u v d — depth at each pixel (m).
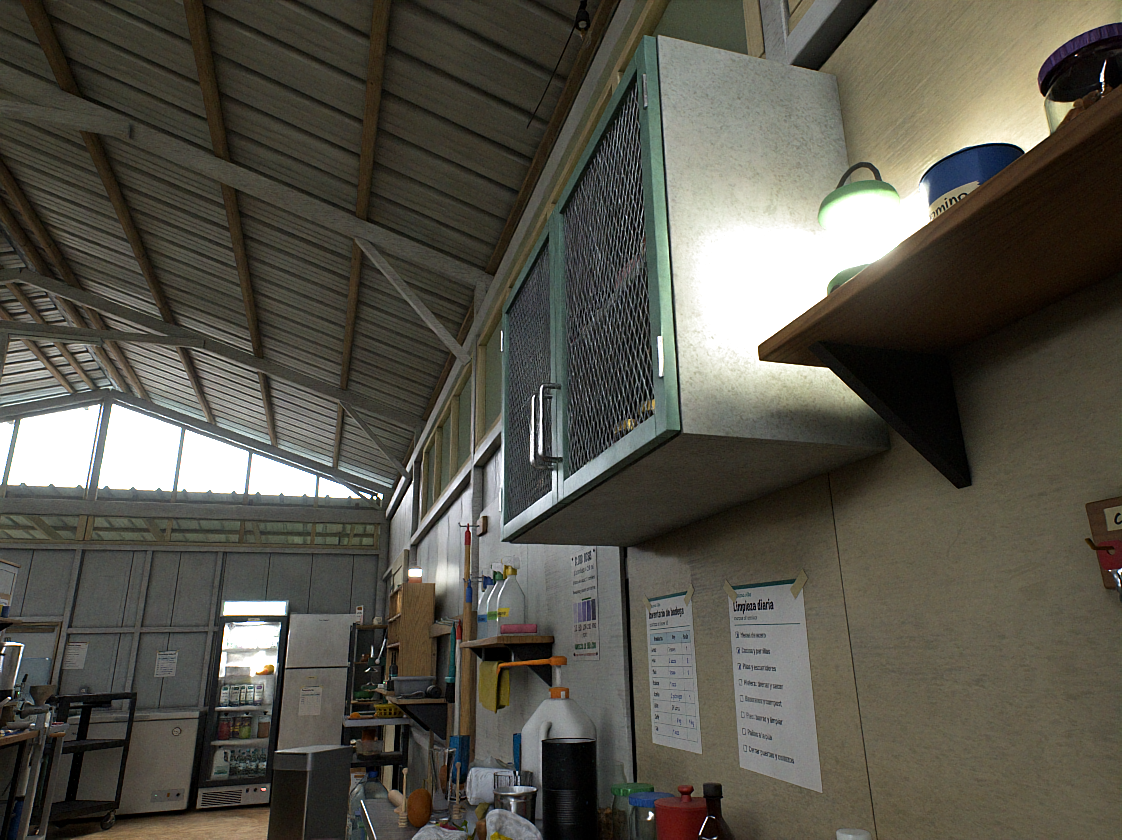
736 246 0.974
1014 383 0.790
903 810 0.895
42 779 6.913
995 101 0.844
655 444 0.926
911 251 0.659
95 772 6.965
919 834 0.870
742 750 1.227
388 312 5.108
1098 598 0.692
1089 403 0.713
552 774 1.369
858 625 0.987
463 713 2.959
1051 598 0.735
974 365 0.840
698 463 1.007
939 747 0.850
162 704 7.863
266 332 5.991
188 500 8.941
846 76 1.100
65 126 3.681
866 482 0.991
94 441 8.394
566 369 1.299
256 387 7.319
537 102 3.027
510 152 3.355
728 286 0.952
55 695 6.330
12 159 4.695
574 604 2.078
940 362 0.869
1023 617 0.762
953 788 0.829
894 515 0.939
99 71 3.698
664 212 0.959
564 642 2.142
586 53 2.659
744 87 1.060
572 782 1.356
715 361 0.913
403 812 1.620
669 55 1.037
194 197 4.444
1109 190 0.573
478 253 4.115
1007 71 0.832
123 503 8.247
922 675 0.880
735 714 1.255
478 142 3.332
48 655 7.748
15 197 4.956
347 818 5.391
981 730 0.800
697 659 1.392
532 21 2.692
